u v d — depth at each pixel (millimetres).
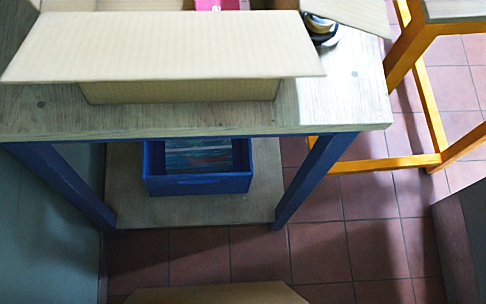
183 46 395
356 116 655
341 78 676
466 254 1331
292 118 647
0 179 707
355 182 1574
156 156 1389
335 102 661
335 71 679
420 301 1445
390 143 1637
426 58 1779
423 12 699
